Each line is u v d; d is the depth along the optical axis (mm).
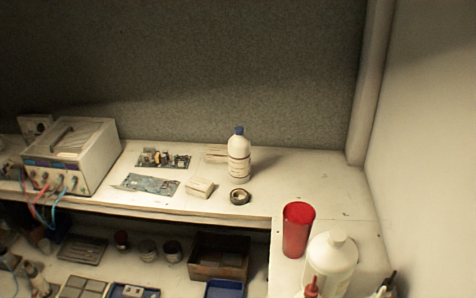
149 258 1525
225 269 1371
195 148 1319
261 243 1647
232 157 1078
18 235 1642
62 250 1573
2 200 1634
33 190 1108
